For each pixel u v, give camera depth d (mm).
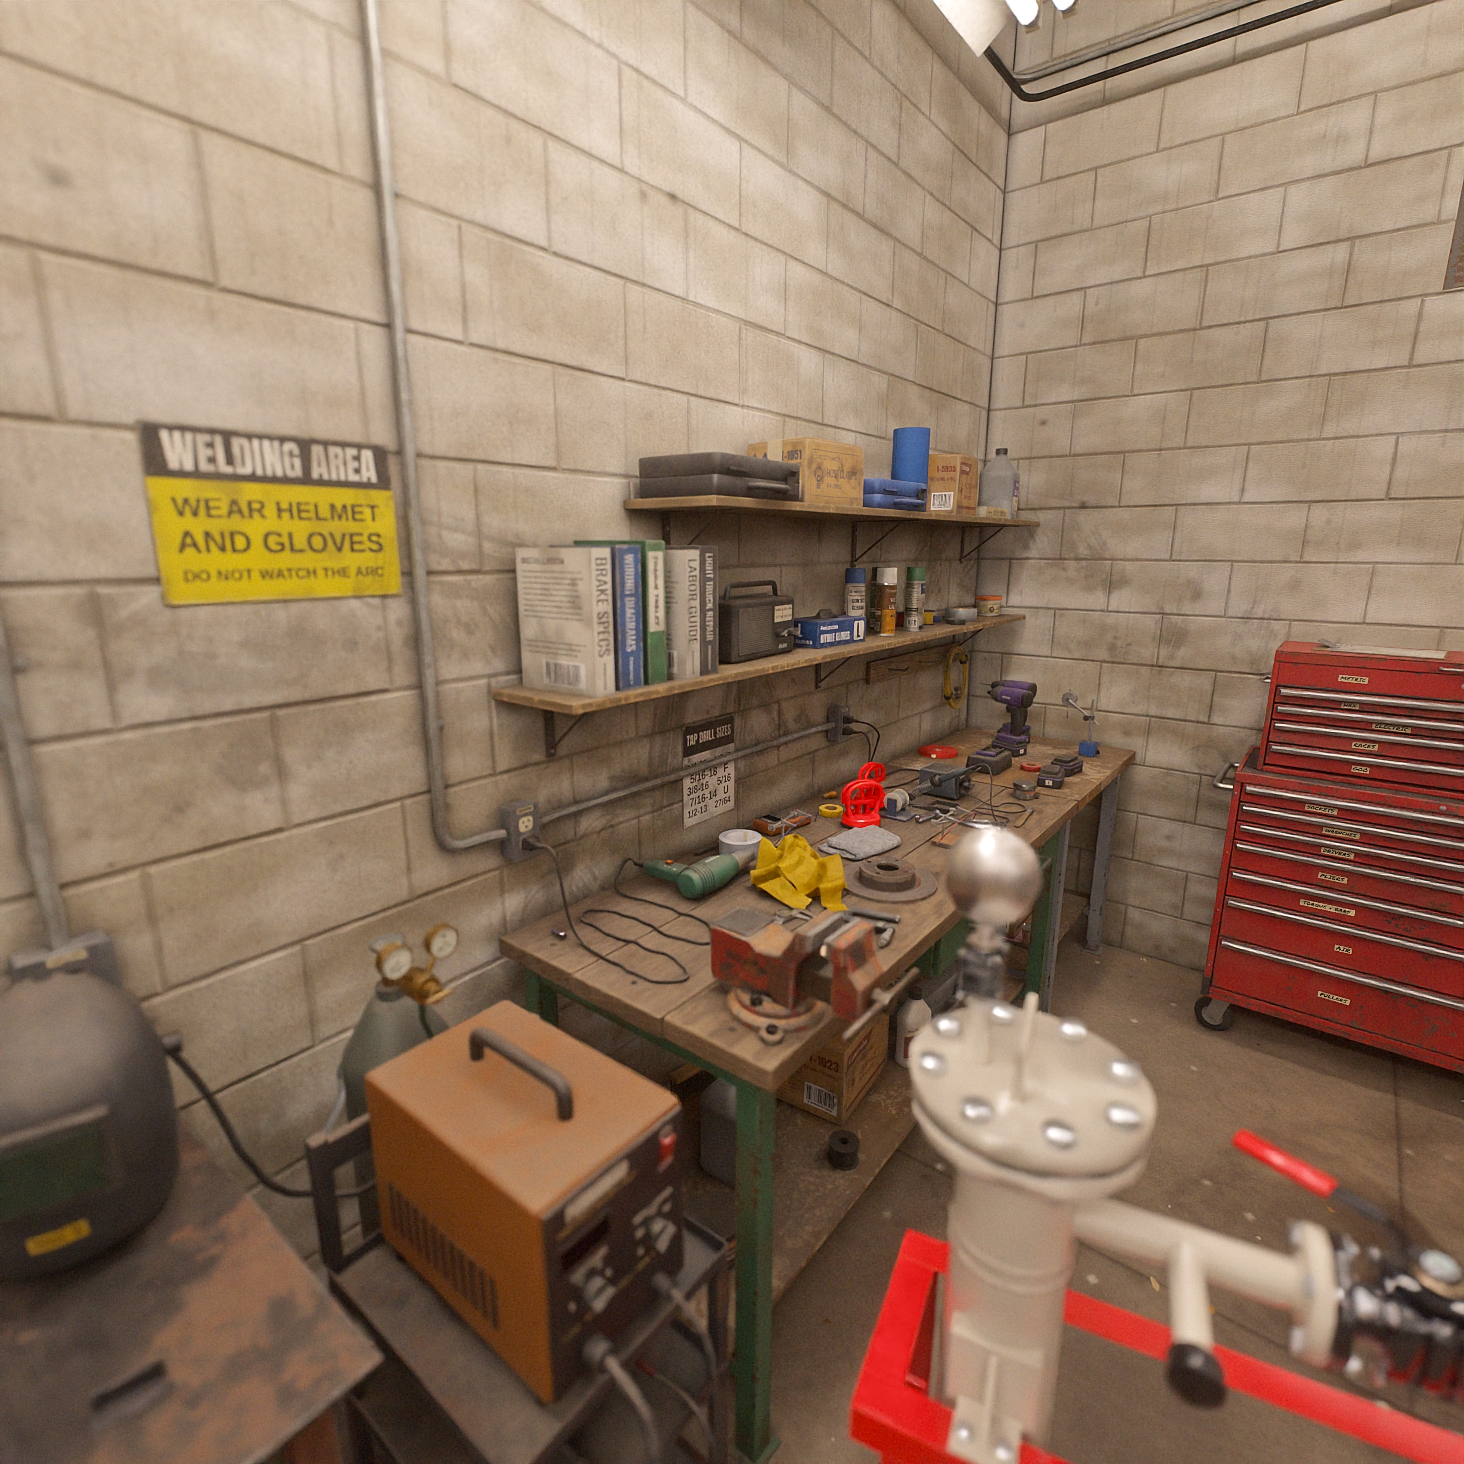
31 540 1000
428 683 1438
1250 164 2647
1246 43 2598
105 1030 914
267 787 1265
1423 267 2435
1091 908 3307
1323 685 2457
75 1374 806
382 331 1307
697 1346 1284
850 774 2810
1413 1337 743
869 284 2450
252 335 1159
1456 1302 742
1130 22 2780
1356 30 2434
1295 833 2489
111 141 1005
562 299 1572
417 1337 1076
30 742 1029
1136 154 2838
